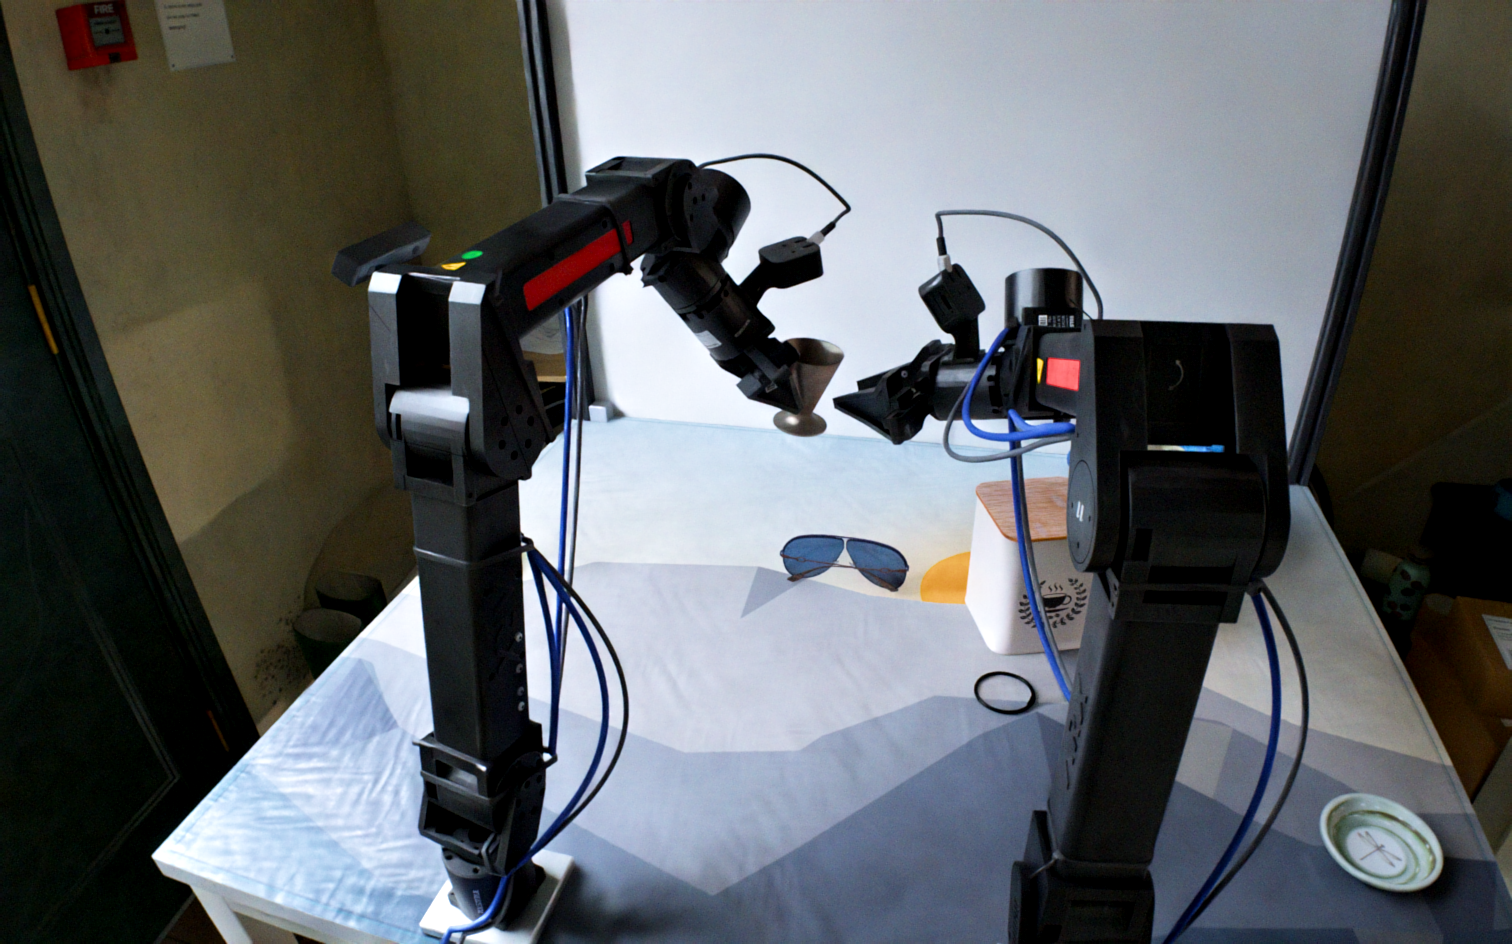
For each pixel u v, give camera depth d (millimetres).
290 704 1686
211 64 1352
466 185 1926
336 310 1752
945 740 772
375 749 779
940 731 782
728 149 1148
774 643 896
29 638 1120
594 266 568
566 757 768
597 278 572
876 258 1169
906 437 715
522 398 499
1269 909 604
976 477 1187
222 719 1486
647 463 1252
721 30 1076
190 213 1353
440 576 527
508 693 566
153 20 1225
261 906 649
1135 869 462
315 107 1624
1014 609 840
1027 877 502
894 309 1197
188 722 1420
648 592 979
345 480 1823
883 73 1054
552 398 1755
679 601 963
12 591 1092
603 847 683
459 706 554
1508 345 1630
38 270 1081
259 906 650
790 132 1117
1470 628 1355
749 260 1216
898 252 1157
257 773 752
